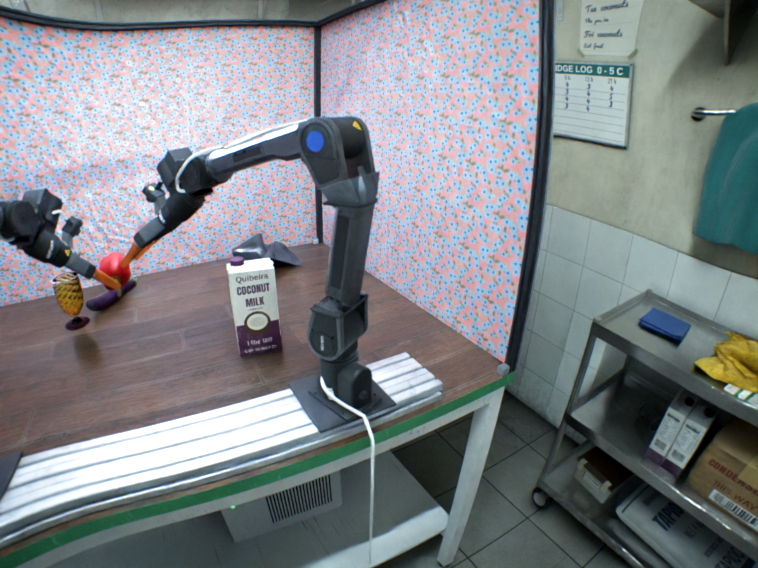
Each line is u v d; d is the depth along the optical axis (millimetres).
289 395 689
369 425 602
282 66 1253
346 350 624
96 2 1266
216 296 1127
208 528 1043
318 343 606
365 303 633
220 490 540
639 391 1264
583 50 1257
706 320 1039
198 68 1115
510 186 737
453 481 1529
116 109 1029
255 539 1030
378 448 697
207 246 1360
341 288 571
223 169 604
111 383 733
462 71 764
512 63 650
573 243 1551
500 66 676
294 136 519
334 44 1190
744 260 941
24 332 884
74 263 641
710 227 928
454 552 1124
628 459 963
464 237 883
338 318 570
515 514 1347
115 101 1017
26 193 563
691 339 968
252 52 1182
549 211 1629
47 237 578
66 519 433
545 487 1287
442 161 890
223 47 1127
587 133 1356
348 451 645
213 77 1153
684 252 1115
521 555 1170
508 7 611
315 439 622
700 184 1015
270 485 600
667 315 1084
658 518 1006
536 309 1802
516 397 2011
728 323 1002
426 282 1041
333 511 1152
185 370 799
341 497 1158
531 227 697
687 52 954
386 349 898
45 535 417
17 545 407
